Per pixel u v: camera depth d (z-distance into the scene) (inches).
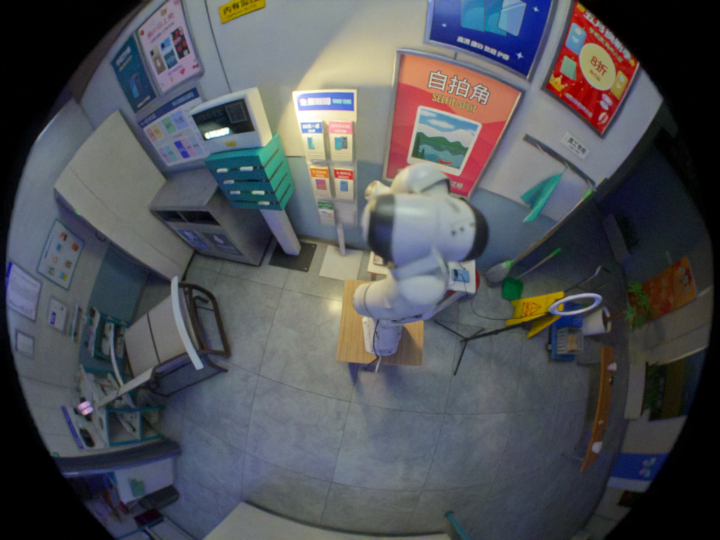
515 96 16.85
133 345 42.43
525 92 15.03
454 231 10.71
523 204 37.04
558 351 53.66
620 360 51.23
